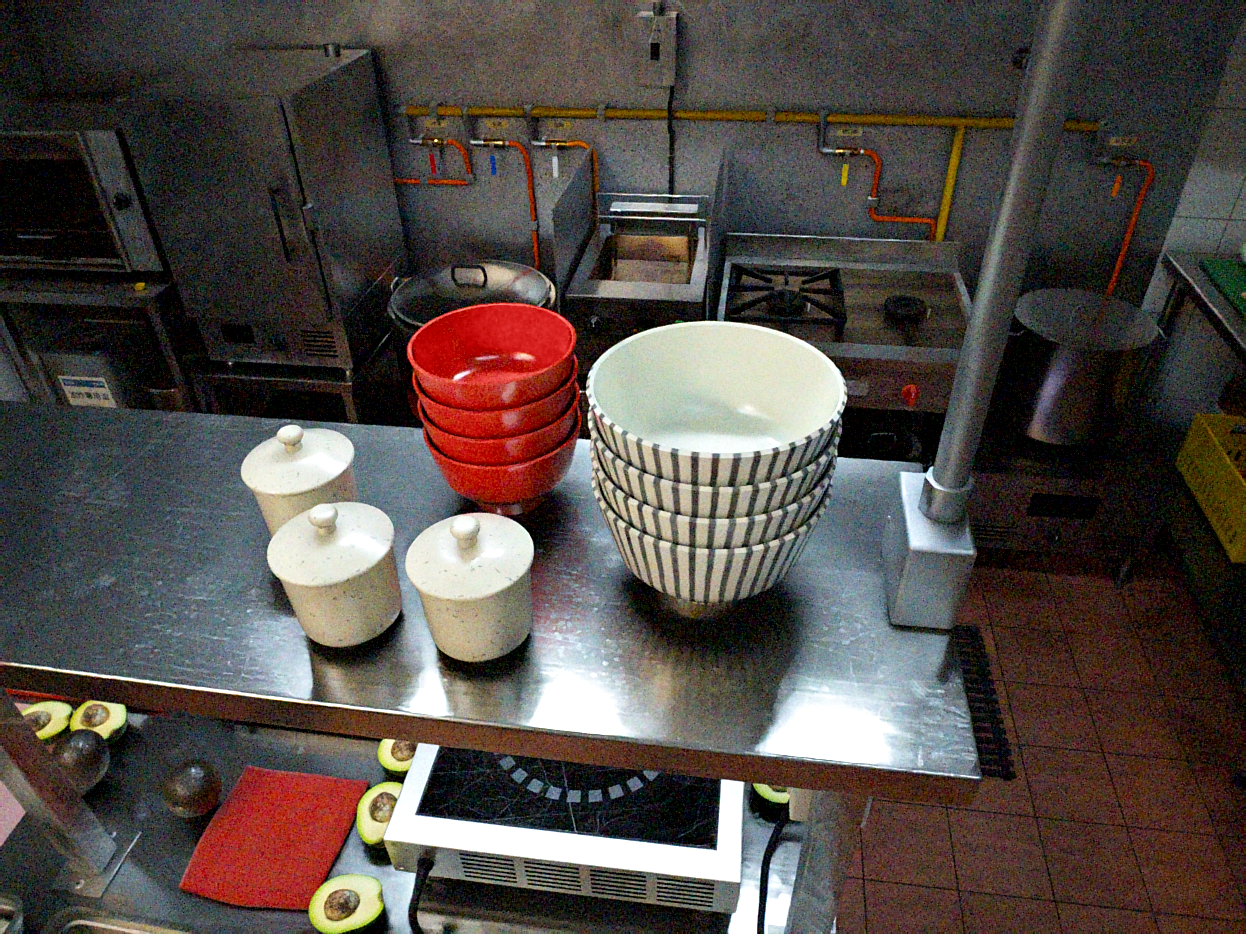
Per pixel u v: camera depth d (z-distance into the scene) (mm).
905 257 2586
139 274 2529
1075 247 2542
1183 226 2459
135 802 1149
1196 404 2786
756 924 1002
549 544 641
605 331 2328
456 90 2539
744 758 498
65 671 554
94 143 2275
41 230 2452
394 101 2585
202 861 1071
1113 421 2342
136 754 1210
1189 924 1760
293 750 1212
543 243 2793
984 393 489
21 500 697
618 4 2335
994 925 1775
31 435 773
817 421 543
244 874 1059
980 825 1955
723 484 479
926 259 2579
